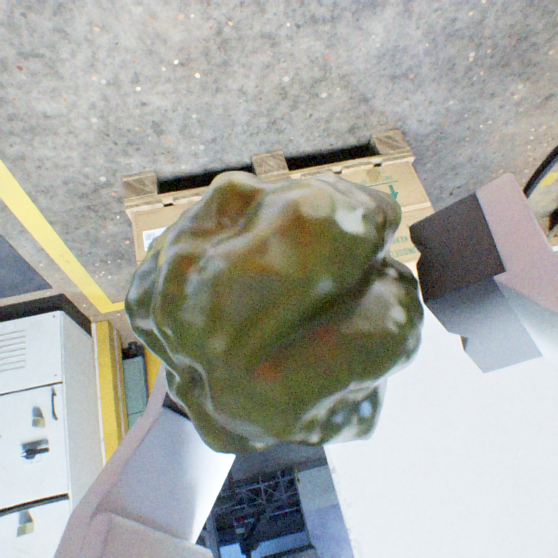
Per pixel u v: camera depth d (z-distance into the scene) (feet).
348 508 0.432
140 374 8.664
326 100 4.554
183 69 3.834
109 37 3.399
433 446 0.461
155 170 4.855
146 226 4.574
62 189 4.760
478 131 5.622
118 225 5.562
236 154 4.937
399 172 4.946
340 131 5.017
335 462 0.452
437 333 0.520
